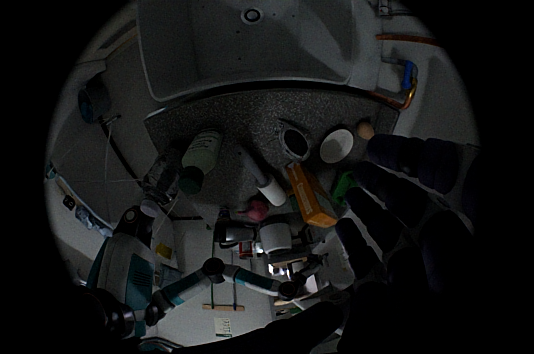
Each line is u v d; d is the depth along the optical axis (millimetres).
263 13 264
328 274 643
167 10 117
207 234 1864
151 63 166
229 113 238
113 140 902
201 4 192
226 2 209
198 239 1793
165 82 235
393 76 174
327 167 376
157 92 214
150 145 1091
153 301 213
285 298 337
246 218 518
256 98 225
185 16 202
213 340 702
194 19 236
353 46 172
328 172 392
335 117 266
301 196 264
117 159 991
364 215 54
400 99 182
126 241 192
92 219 449
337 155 334
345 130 269
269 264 902
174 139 253
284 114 254
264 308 1082
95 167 658
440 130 100
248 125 262
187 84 331
